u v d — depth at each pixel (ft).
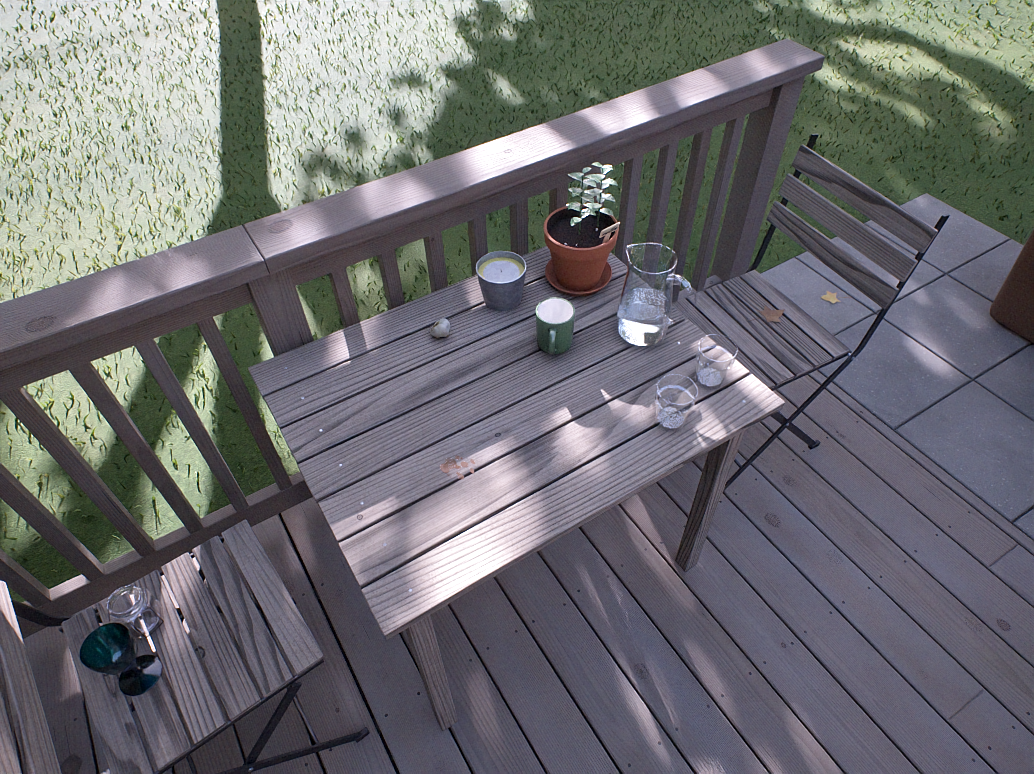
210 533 6.289
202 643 4.604
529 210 10.174
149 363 4.865
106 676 4.483
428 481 4.368
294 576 6.522
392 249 5.350
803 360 6.163
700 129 6.377
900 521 6.814
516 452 4.503
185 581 4.889
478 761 5.491
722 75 6.203
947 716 5.673
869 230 5.779
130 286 4.464
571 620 6.206
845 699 5.759
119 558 6.028
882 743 5.549
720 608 6.263
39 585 5.711
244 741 5.618
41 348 4.218
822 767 5.442
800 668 5.920
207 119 11.980
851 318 8.657
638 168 6.267
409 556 4.035
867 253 5.834
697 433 4.582
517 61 13.252
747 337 6.358
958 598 6.316
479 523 4.213
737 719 5.665
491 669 5.942
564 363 5.008
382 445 4.556
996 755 5.495
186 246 4.725
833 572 6.475
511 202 5.699
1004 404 7.738
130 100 12.408
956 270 9.207
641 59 13.172
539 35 13.976
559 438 4.571
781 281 9.127
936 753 5.503
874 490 7.044
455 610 6.283
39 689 5.918
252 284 4.794
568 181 5.895
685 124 6.228
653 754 5.505
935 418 7.624
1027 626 6.143
